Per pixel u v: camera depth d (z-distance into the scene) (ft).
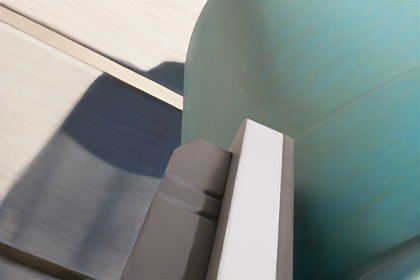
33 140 0.773
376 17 0.339
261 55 0.395
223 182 0.206
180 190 0.191
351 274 0.188
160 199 0.184
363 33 0.329
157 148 0.831
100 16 0.771
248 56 0.414
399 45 0.299
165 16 0.799
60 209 0.802
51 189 0.793
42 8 0.744
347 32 0.339
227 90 0.410
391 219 0.193
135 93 0.807
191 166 0.206
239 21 0.478
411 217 0.188
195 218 0.181
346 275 0.189
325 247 0.207
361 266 0.187
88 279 0.883
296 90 0.326
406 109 0.235
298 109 0.310
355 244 0.197
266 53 0.391
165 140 0.833
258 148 0.211
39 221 0.796
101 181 0.814
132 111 0.810
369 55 0.306
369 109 0.251
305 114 0.301
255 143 0.213
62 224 0.807
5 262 0.791
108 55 0.786
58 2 0.749
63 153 0.789
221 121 0.389
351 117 0.255
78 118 0.787
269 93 0.348
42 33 3.010
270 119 0.327
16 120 0.760
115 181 0.821
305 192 0.240
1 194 0.772
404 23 0.318
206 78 0.477
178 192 0.189
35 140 0.774
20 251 0.848
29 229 0.793
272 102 0.338
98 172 0.810
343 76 0.304
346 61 0.314
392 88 0.253
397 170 0.210
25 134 0.768
